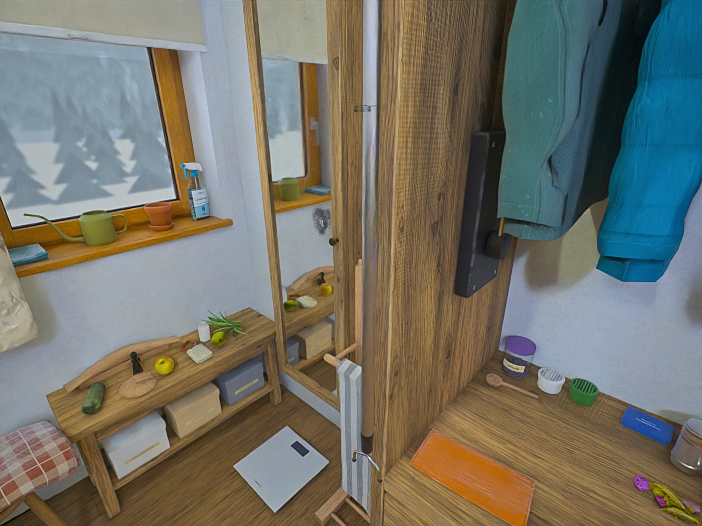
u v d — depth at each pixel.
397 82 0.462
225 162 1.681
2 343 1.167
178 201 1.774
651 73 0.337
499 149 0.652
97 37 1.241
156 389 1.437
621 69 0.513
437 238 0.639
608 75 0.468
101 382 1.417
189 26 1.444
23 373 1.353
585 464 0.751
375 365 0.650
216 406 1.735
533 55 0.378
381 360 0.635
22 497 1.047
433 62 0.501
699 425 0.717
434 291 0.684
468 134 0.625
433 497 0.691
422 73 0.489
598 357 0.925
